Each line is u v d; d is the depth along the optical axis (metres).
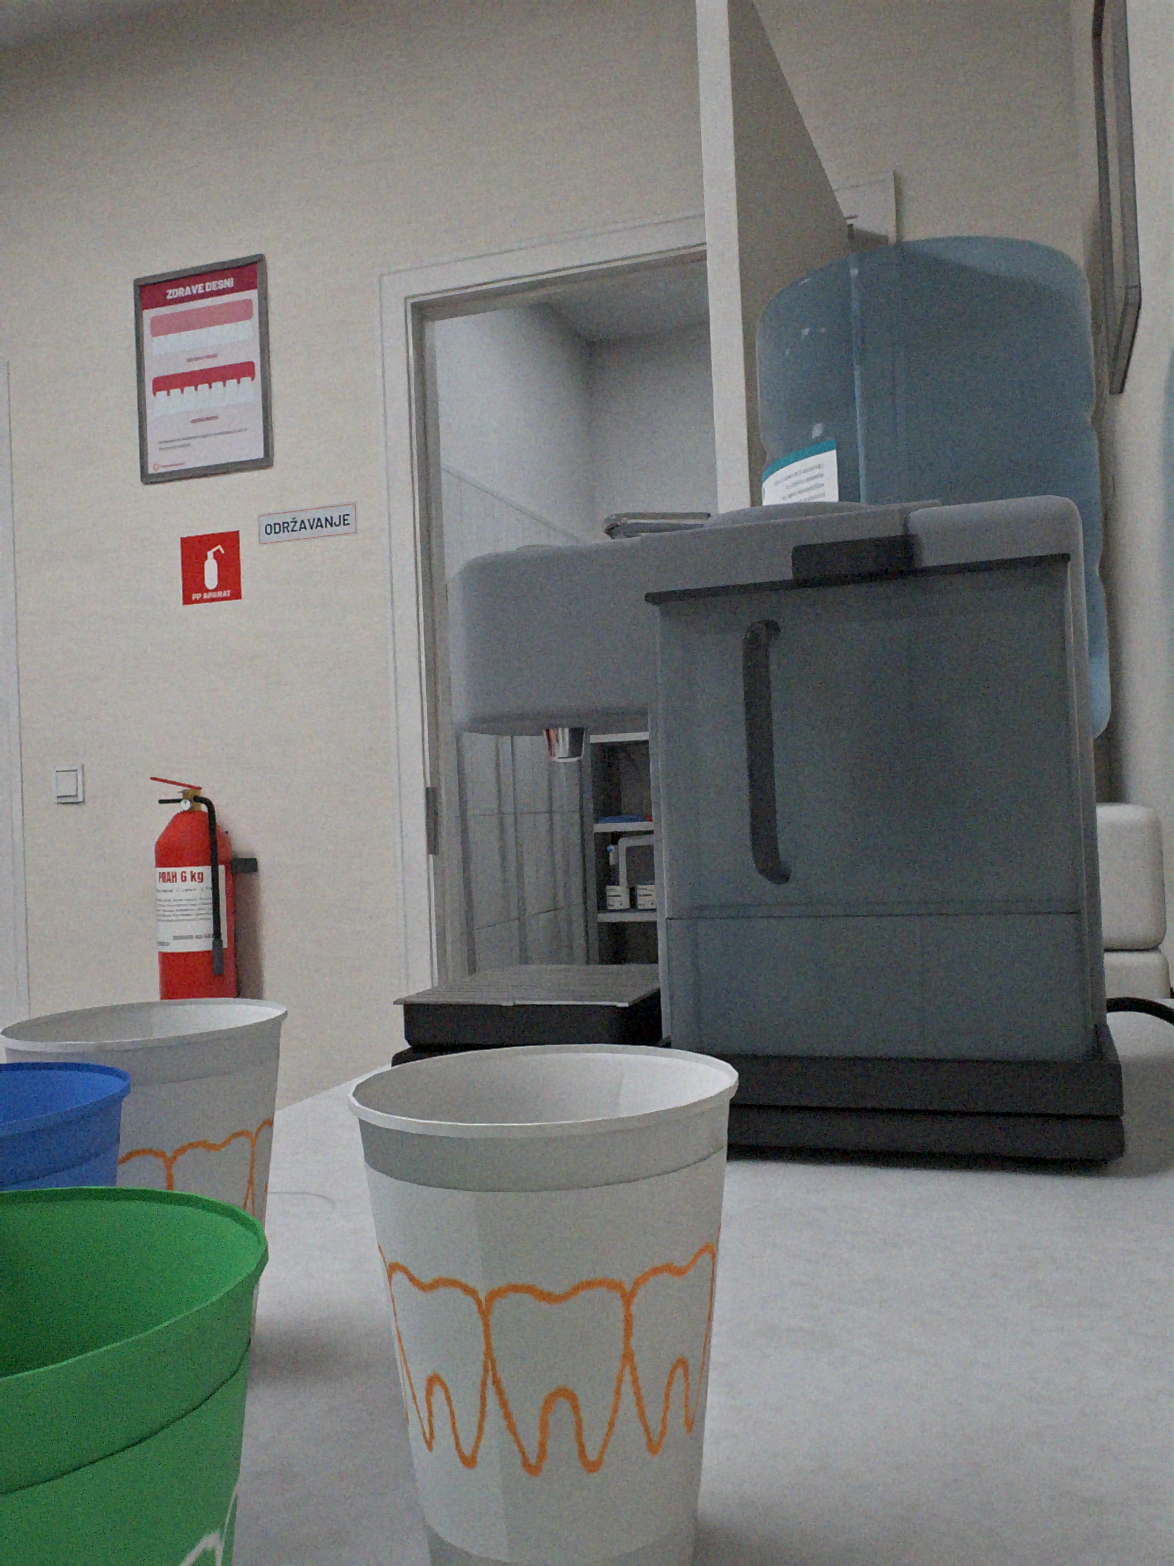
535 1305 0.211
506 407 4.327
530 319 4.583
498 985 0.684
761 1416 0.291
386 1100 0.254
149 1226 0.177
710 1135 0.226
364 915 2.777
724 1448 0.277
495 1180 0.210
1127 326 1.400
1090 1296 0.352
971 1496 0.254
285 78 2.851
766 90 1.817
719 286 1.624
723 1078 0.247
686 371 5.058
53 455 3.037
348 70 2.802
